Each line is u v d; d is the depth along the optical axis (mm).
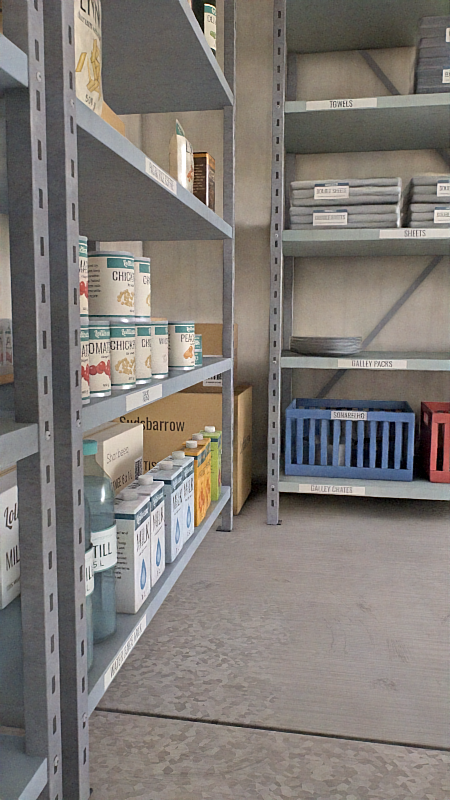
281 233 1943
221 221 1721
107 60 1527
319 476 2090
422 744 993
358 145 2257
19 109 668
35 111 675
